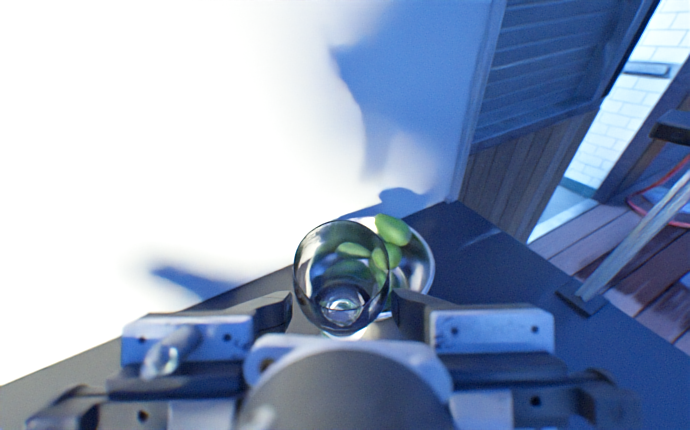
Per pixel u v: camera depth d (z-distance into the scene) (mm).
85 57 280
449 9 436
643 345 409
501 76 739
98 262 409
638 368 385
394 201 657
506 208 1107
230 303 543
